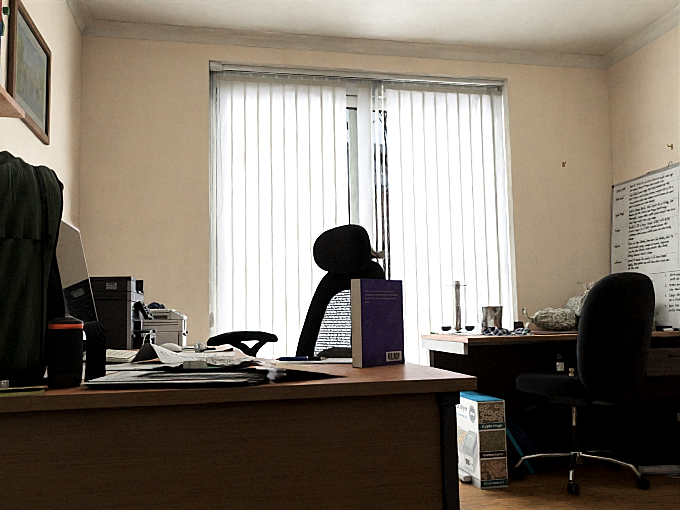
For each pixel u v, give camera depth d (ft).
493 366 12.724
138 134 12.134
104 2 11.305
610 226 14.010
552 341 11.839
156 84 12.289
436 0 11.476
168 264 12.027
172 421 3.825
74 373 3.944
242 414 3.911
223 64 12.748
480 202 13.693
